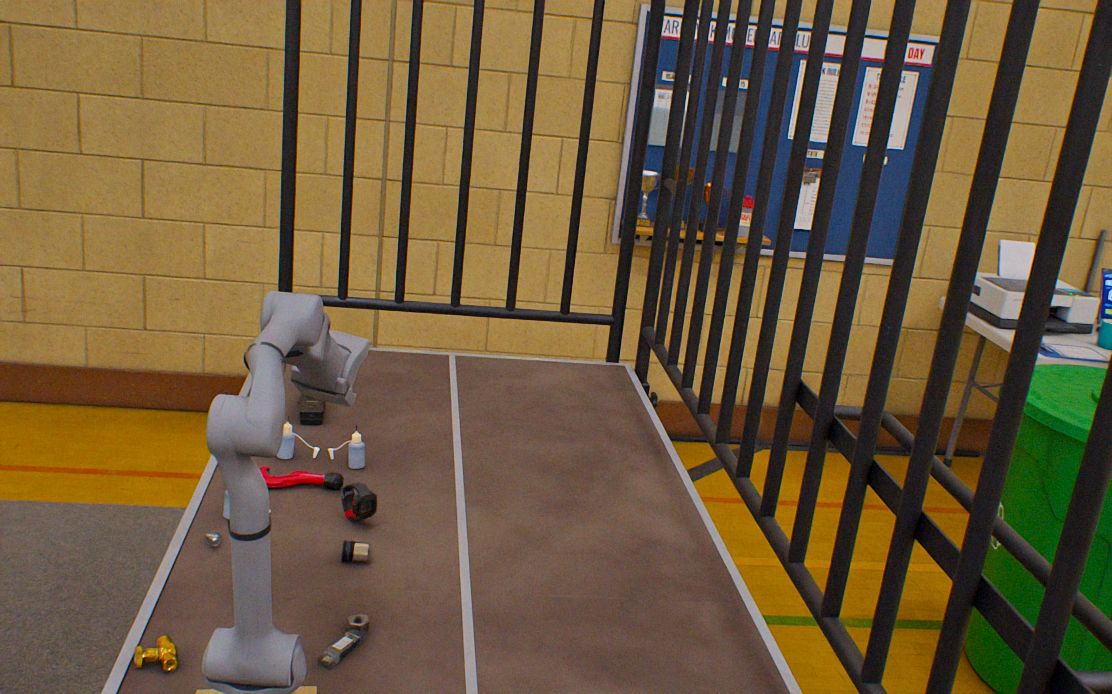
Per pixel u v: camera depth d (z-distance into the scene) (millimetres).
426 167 4103
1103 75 1018
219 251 4117
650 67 2705
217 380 4258
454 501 2058
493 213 4189
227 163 4016
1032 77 4256
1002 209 4420
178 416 4227
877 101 1487
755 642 1704
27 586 3006
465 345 4349
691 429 4559
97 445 3908
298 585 1722
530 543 1933
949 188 4365
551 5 3964
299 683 1344
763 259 4374
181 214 4057
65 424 4049
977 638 3089
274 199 4078
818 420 1629
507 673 1559
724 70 4095
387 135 4048
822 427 1628
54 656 2726
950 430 4700
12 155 3921
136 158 3975
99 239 4052
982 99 4262
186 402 4273
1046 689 1051
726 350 4484
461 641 1623
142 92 3906
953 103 4253
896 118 4228
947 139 4302
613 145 4156
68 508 3443
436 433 2358
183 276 4133
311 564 1786
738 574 1903
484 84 4028
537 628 1677
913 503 1327
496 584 1788
